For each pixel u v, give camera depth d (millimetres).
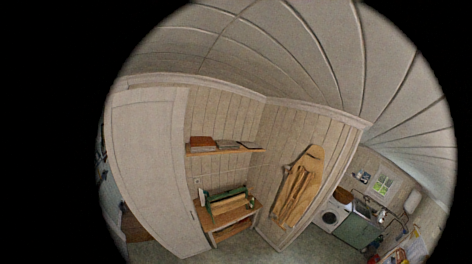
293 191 969
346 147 694
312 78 356
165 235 394
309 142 903
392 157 933
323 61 206
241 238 1398
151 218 289
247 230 1589
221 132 983
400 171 1135
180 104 303
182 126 363
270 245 1430
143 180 242
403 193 1040
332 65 206
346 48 106
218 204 913
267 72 421
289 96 813
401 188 1099
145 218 241
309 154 827
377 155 1535
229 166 1269
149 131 223
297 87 535
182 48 114
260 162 1354
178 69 289
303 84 461
